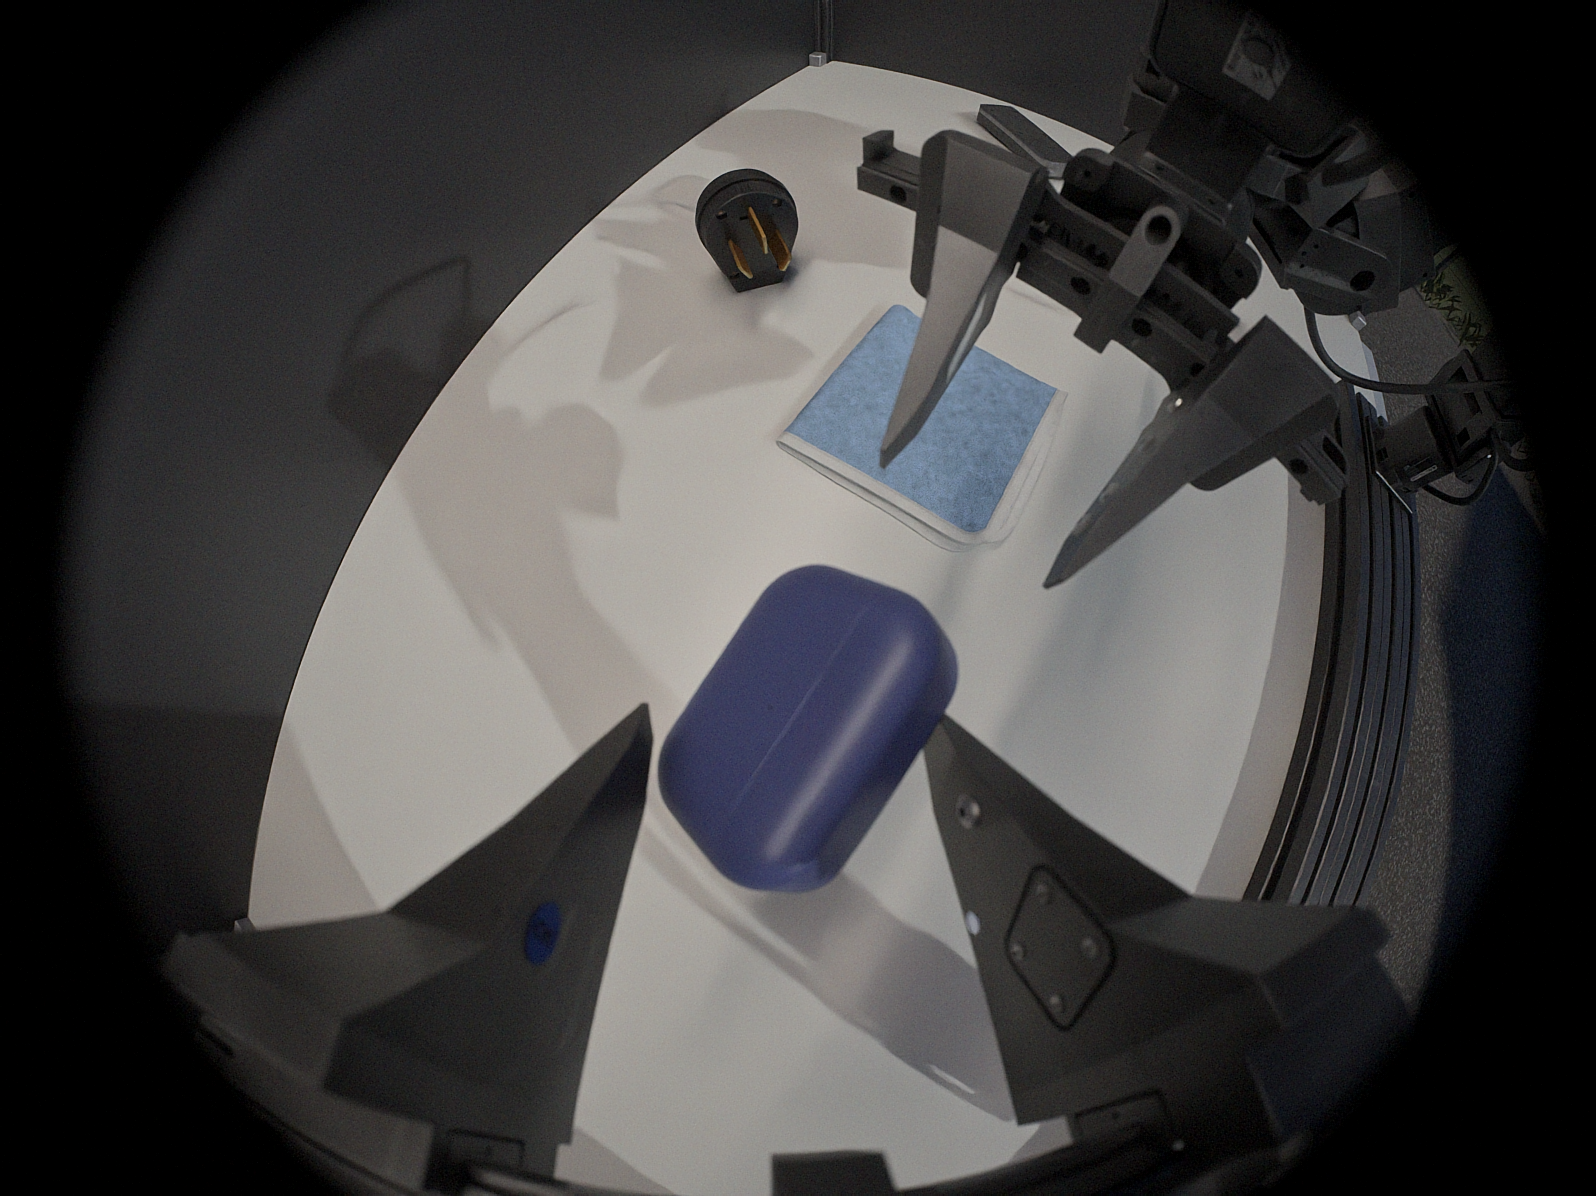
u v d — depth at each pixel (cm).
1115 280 8.5
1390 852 89.3
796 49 35.8
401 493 27.7
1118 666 23.8
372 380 23.2
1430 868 82.7
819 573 9.6
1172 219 6.9
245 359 13.8
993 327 28.5
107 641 9.3
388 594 26.1
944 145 7.8
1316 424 6.7
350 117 10.6
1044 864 5.5
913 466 25.5
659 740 23.9
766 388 27.8
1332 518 24.1
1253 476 26.0
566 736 24.1
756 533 25.9
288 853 22.3
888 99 36.6
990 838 6.8
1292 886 16.8
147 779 12.2
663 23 21.8
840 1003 20.7
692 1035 20.4
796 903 22.0
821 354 28.2
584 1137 18.2
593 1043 20.2
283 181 9.9
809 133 34.7
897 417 9.3
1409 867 85.6
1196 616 24.2
